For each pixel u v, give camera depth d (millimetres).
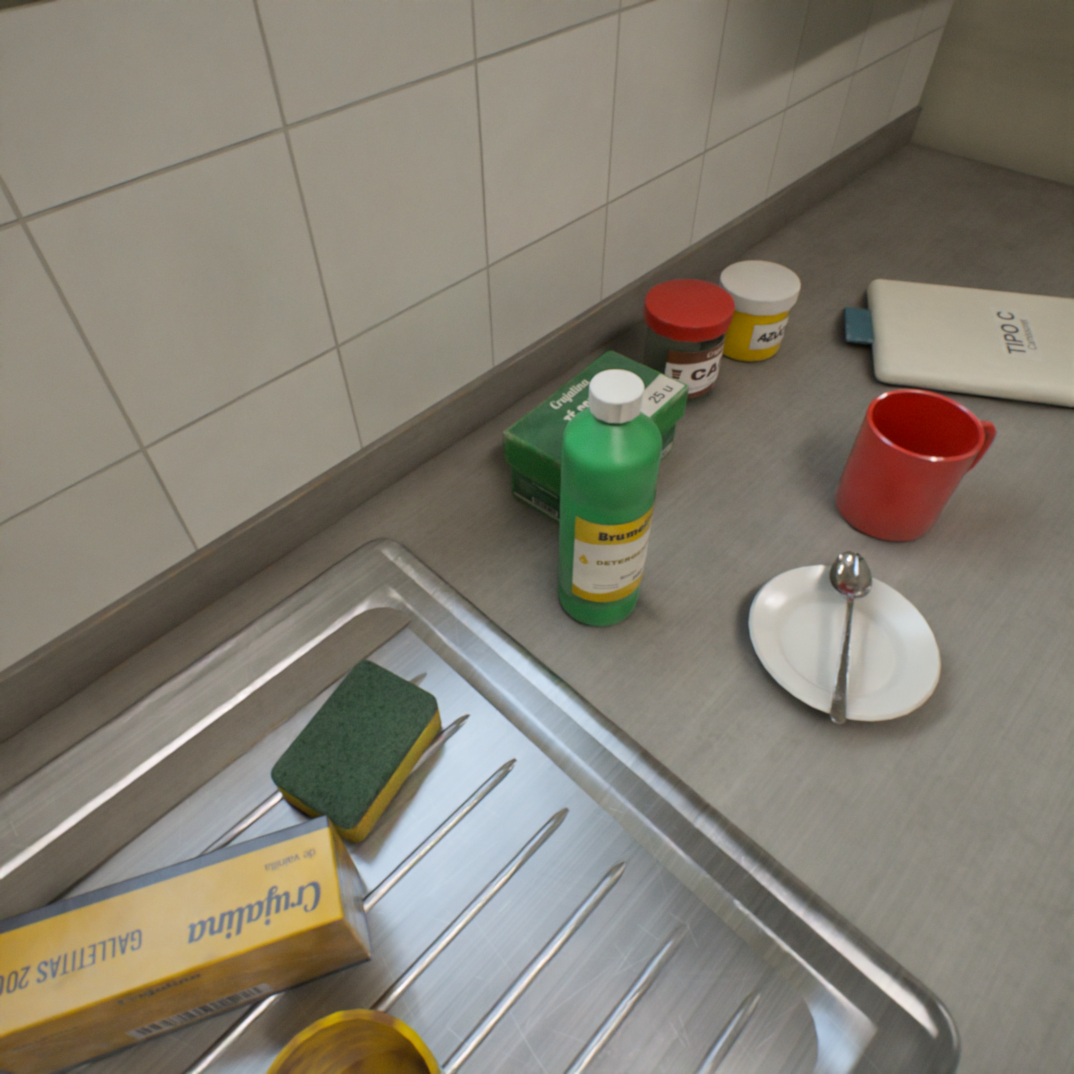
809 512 612
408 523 619
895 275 853
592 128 610
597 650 530
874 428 541
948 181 1010
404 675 526
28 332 387
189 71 378
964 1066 363
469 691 516
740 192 835
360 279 521
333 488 599
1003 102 997
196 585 548
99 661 520
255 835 454
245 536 558
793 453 660
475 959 405
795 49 765
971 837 435
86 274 392
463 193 548
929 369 696
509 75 522
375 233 510
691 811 447
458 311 609
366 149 472
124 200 387
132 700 516
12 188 350
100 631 508
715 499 625
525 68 529
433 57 472
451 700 512
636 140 658
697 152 735
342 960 389
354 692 481
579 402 606
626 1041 378
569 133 594
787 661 507
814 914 407
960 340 723
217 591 566
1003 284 832
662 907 419
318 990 398
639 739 483
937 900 413
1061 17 910
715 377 697
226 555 554
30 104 338
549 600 561
